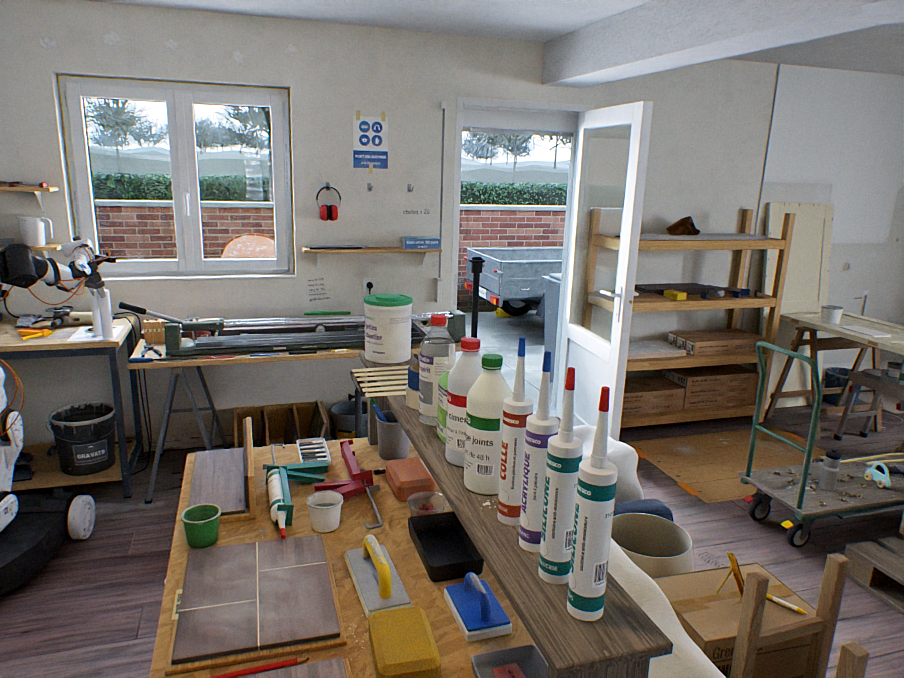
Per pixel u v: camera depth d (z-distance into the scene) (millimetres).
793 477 3423
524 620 903
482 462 1207
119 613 2611
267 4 3354
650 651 847
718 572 1868
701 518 3467
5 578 2621
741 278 4960
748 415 4803
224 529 1646
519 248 7745
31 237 3459
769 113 4732
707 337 4716
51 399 3818
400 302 1982
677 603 1727
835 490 3294
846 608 2776
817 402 2965
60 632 2498
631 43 3230
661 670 1316
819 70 4748
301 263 4037
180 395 4025
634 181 3626
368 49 3842
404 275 4246
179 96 3669
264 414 4006
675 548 2155
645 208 4633
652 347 4646
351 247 3998
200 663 1189
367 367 1991
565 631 871
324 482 1849
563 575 967
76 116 3559
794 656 1682
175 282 3854
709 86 4540
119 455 3706
